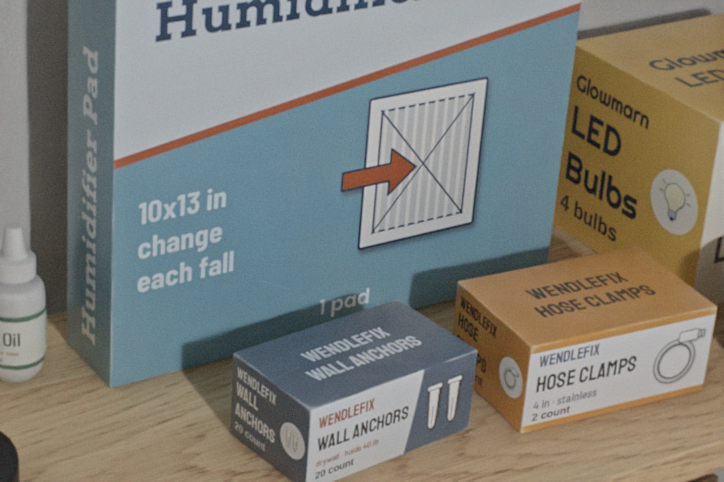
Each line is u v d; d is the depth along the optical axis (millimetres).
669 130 1049
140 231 926
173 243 939
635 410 972
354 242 1003
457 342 931
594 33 1181
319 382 890
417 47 970
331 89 952
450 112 1001
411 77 976
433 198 1020
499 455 928
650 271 999
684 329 967
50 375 964
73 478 886
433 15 967
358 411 888
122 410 940
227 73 914
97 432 921
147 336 955
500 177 1041
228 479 894
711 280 1065
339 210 988
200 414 942
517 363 936
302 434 878
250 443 916
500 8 989
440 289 1052
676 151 1048
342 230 995
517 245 1070
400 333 935
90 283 951
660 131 1055
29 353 945
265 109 935
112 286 931
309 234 984
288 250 981
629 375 962
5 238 926
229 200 947
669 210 1062
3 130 984
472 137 1017
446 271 1049
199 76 906
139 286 939
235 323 983
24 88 981
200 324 971
